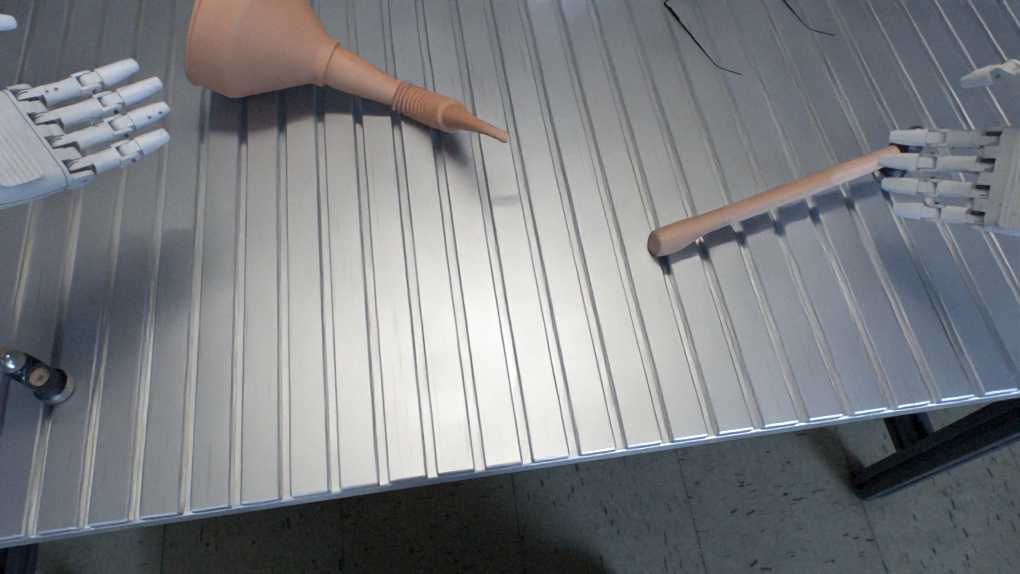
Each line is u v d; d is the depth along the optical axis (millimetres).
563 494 1278
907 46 808
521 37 810
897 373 630
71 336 640
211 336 641
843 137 749
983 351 640
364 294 662
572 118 758
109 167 529
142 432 613
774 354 637
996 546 1244
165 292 661
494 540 1242
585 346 640
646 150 739
